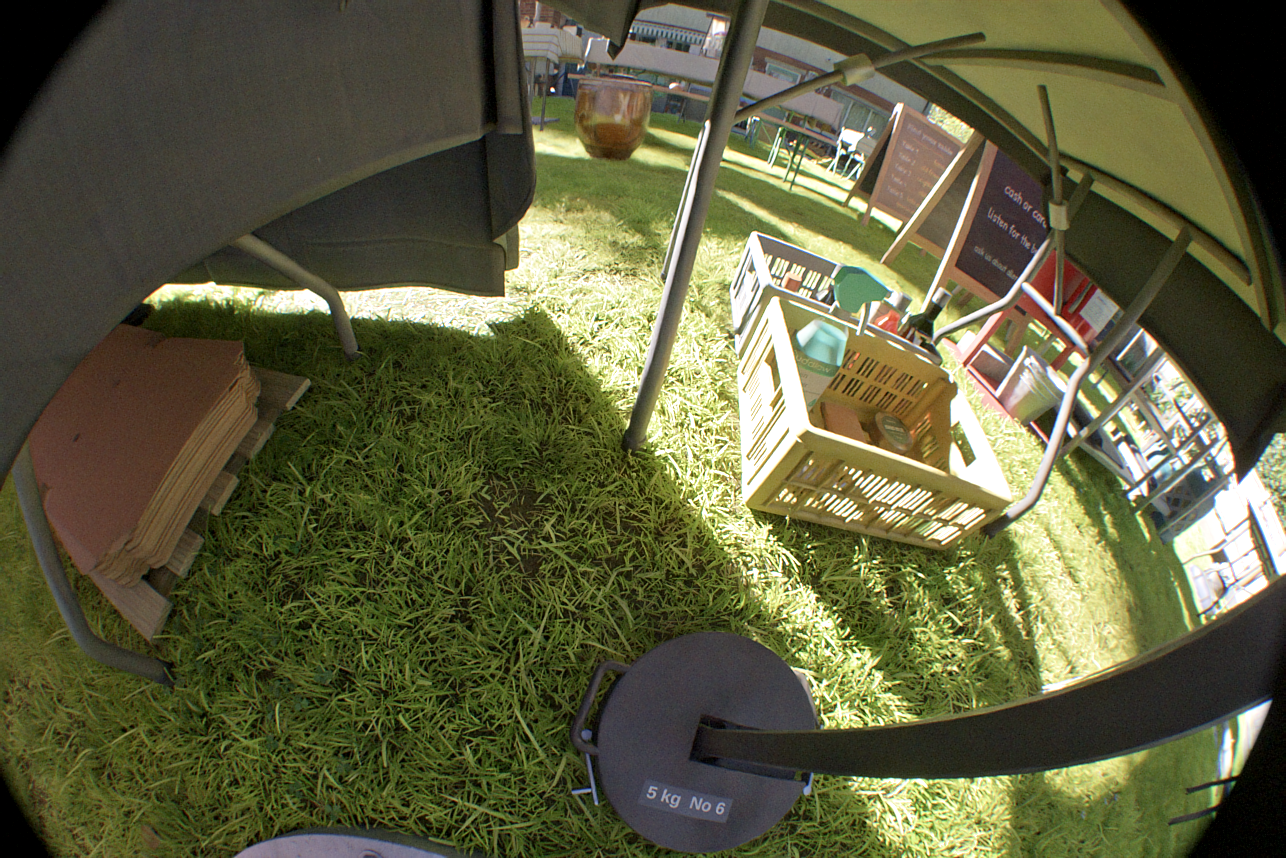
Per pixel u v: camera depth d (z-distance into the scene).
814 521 0.496
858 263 1.284
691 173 0.553
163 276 0.095
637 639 0.386
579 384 0.577
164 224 0.082
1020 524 0.597
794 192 2.112
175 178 0.075
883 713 0.351
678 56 1.696
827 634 0.396
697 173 0.340
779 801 0.257
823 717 0.345
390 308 0.606
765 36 5.969
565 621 0.384
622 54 1.730
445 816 0.237
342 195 0.465
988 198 0.813
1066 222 0.275
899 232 2.250
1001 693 0.354
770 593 0.441
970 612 0.452
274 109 0.105
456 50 0.204
